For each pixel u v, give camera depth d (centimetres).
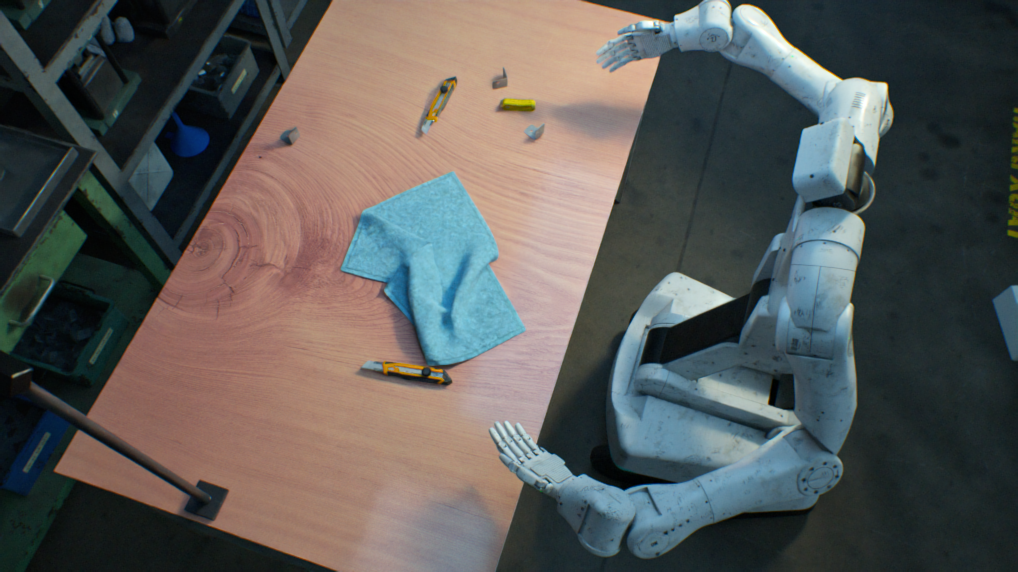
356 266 170.2
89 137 200.9
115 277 241.2
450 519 147.2
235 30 307.1
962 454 236.6
